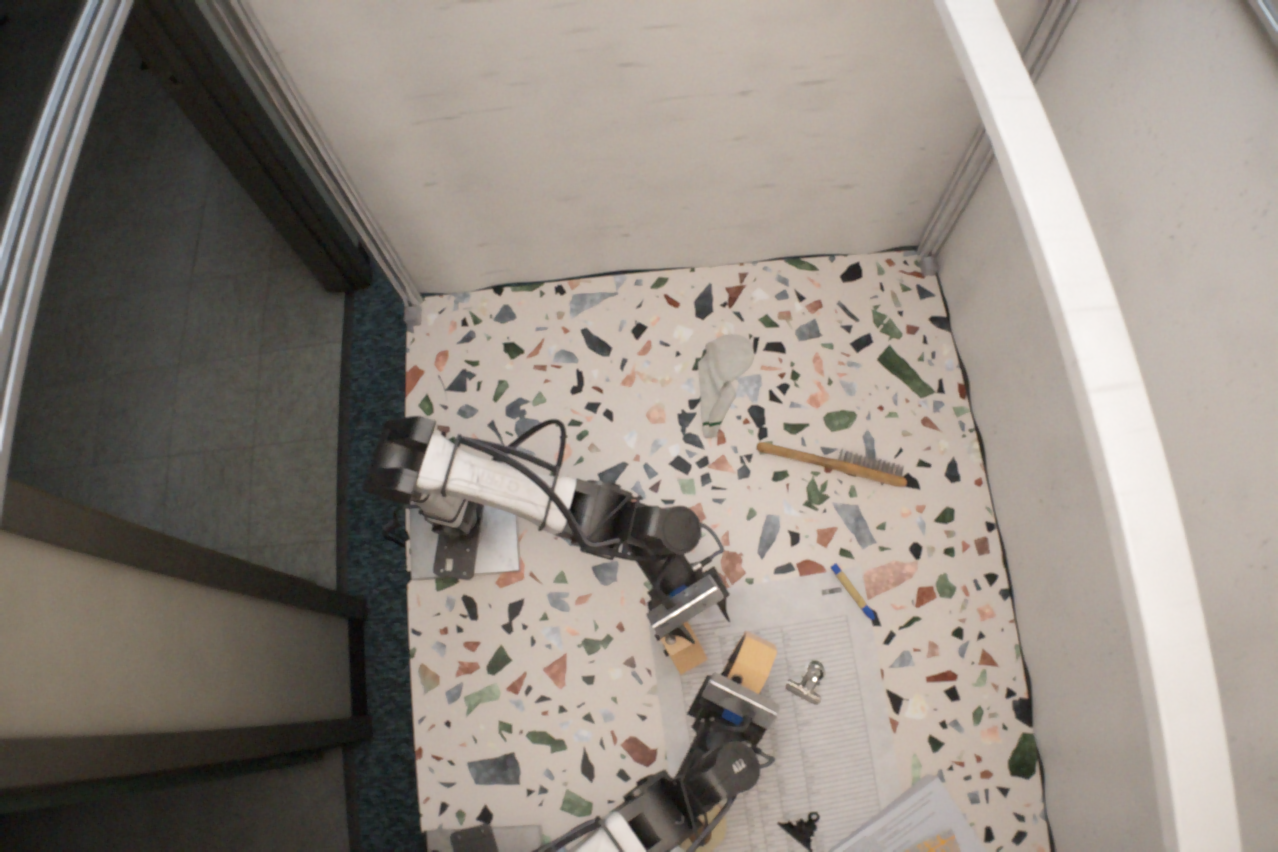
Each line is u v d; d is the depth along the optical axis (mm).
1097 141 851
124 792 1034
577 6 835
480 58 891
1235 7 575
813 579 1254
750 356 1385
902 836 1084
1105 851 935
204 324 2232
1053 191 393
